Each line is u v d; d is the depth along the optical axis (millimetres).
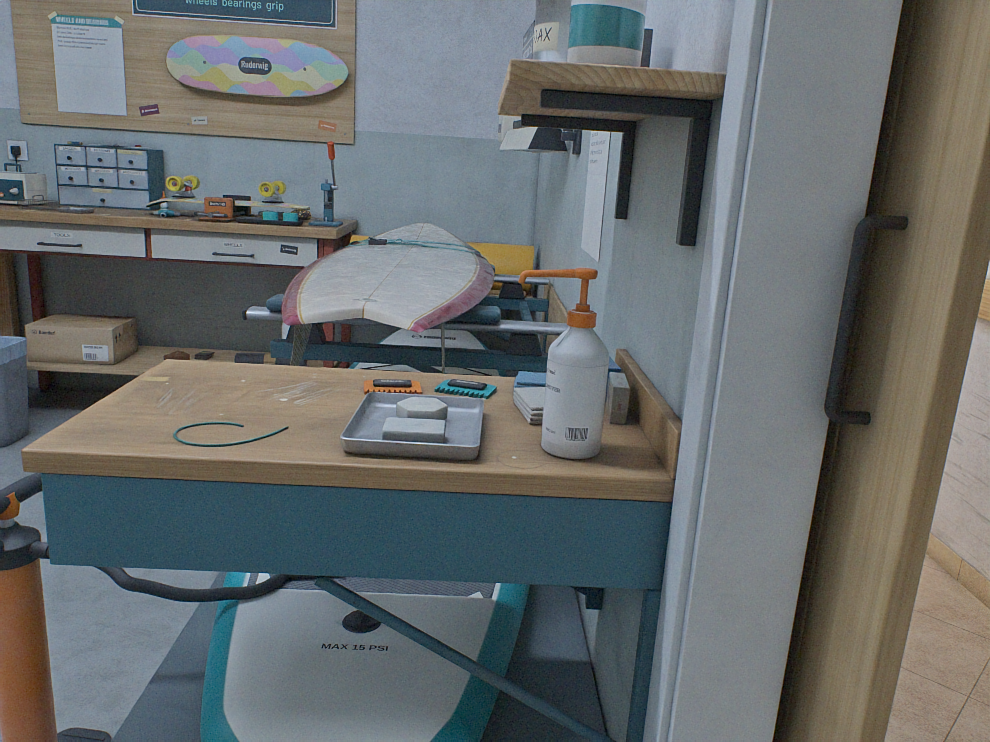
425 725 1105
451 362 1852
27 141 3501
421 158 3562
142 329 3731
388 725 1102
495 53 3456
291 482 915
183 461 905
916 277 730
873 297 806
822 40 732
